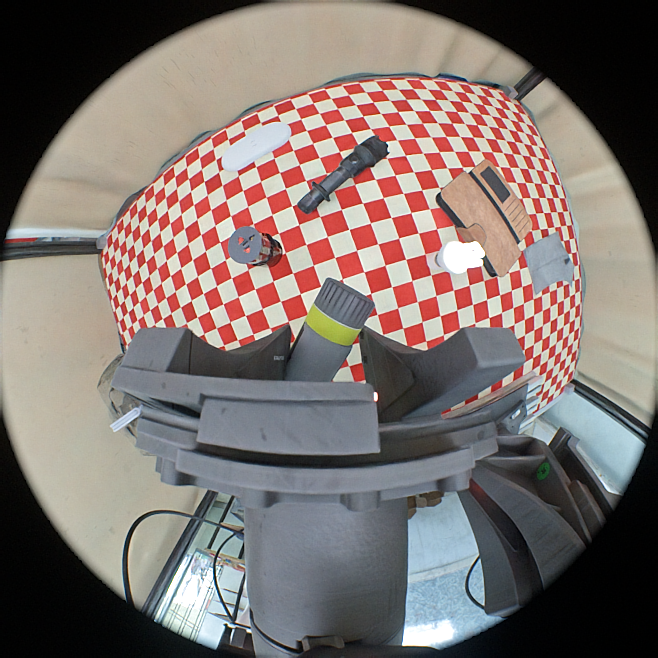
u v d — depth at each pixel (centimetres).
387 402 8.8
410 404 6.6
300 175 26.1
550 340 29.3
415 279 29.4
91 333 28.1
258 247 21.5
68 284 22.0
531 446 7.2
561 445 5.4
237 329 33.9
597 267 18.0
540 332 29.2
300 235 29.0
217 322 33.8
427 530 116.4
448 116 19.4
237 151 24.0
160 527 24.5
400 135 22.4
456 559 74.8
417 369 6.1
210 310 33.3
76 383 22.0
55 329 17.4
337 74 17.6
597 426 44.2
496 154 20.4
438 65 11.9
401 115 20.9
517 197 22.1
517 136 17.2
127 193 25.4
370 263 29.4
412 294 30.1
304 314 32.3
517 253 23.8
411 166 24.2
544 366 31.1
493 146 19.9
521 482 5.5
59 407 15.3
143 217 28.6
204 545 118.5
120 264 32.0
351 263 29.6
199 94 12.7
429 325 31.2
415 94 18.5
